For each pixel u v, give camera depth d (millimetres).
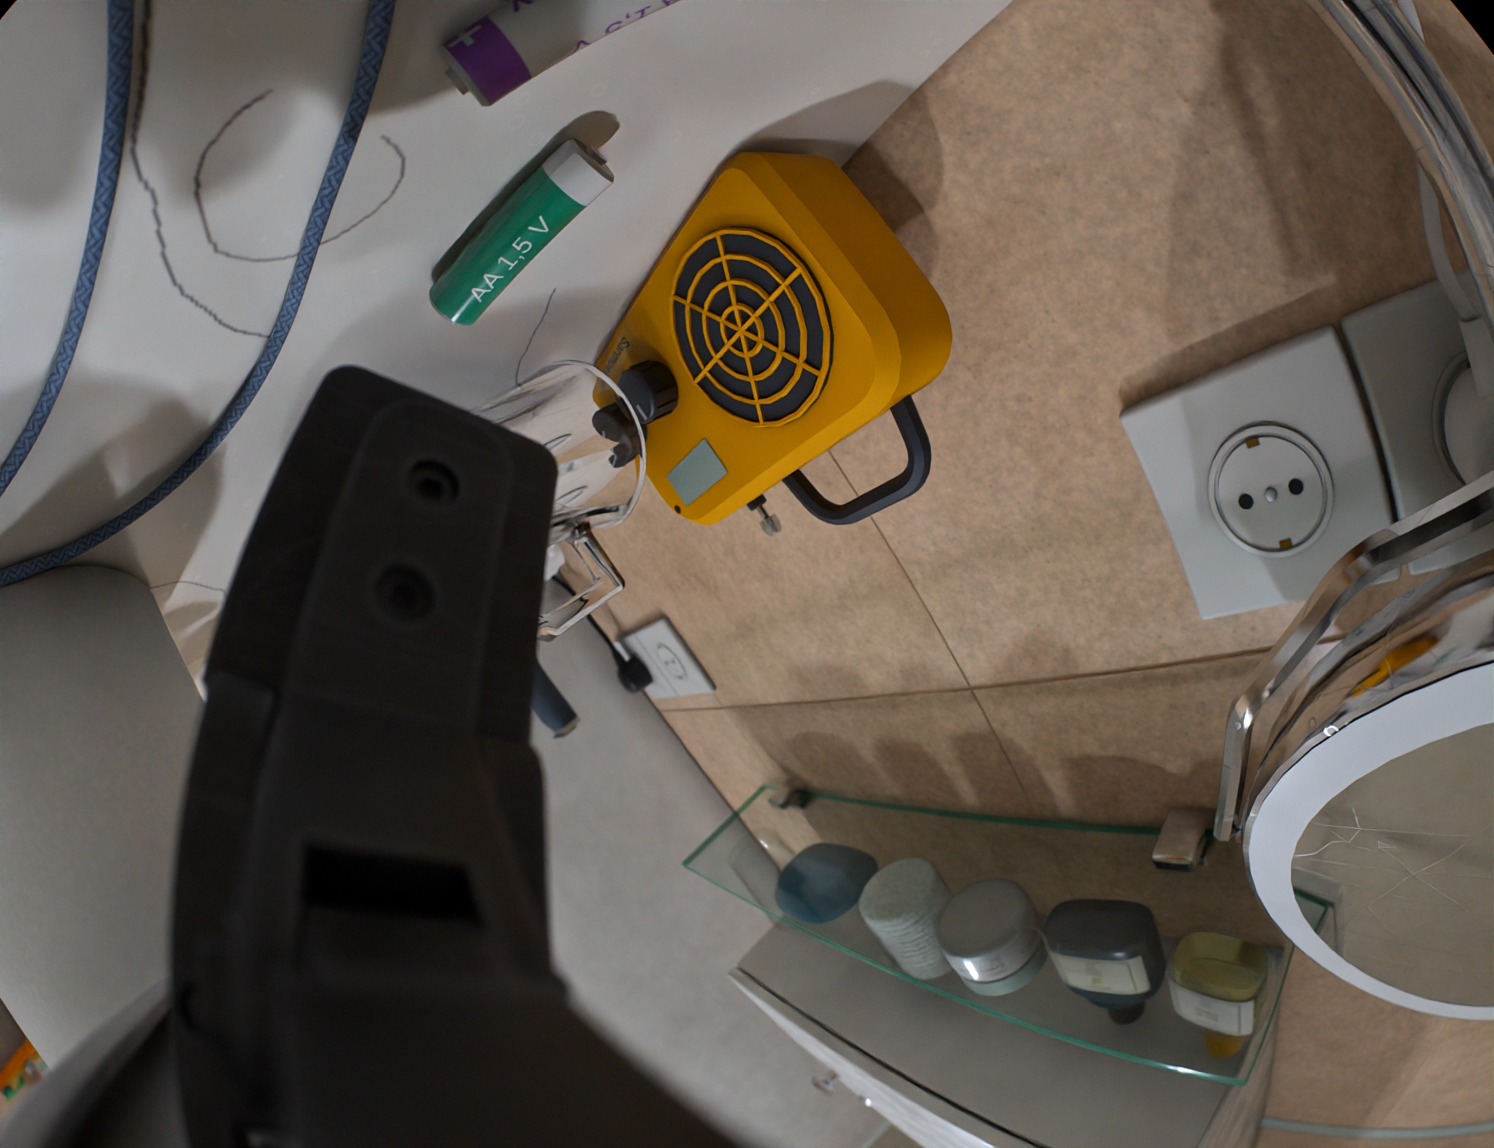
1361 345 78
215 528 123
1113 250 128
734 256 144
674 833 698
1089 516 191
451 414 53
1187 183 97
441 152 74
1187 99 79
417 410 50
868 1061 329
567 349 197
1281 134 64
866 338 136
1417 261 51
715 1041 666
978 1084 261
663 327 183
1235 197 89
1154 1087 183
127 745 74
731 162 129
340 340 104
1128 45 79
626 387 193
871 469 260
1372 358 77
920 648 306
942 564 261
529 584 61
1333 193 63
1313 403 100
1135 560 184
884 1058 323
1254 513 132
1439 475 71
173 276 51
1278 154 69
